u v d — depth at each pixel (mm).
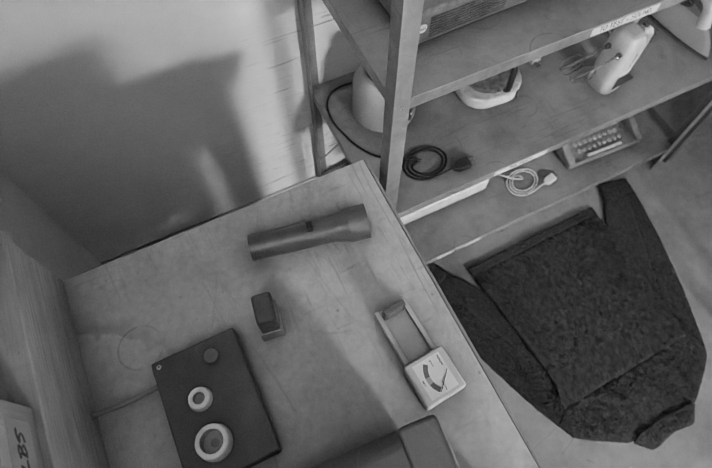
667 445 1585
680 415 1598
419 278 843
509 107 1429
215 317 807
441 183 1318
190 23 1132
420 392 740
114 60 1121
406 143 1369
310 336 797
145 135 1336
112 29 1062
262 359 781
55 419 621
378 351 790
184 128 1379
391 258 857
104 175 1385
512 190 1810
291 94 1459
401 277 843
